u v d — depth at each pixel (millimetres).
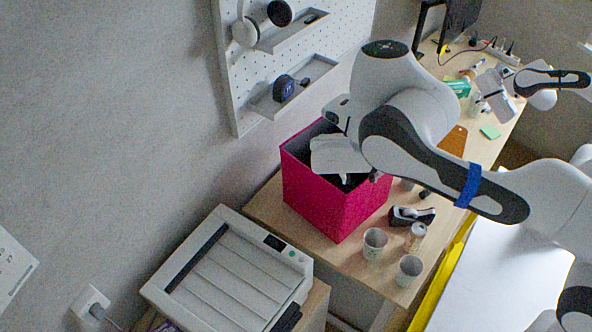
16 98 426
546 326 822
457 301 1241
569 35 1786
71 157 612
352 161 702
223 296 1050
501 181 467
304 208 1275
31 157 519
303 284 1092
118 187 784
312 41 1065
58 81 480
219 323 1018
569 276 557
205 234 1079
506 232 1379
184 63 733
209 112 918
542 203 467
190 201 1076
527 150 2652
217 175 1124
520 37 2007
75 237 737
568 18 1693
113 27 507
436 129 503
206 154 1015
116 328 1059
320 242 1297
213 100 902
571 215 463
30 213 582
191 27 674
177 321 965
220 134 1017
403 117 471
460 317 1219
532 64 1068
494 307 1247
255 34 739
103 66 549
